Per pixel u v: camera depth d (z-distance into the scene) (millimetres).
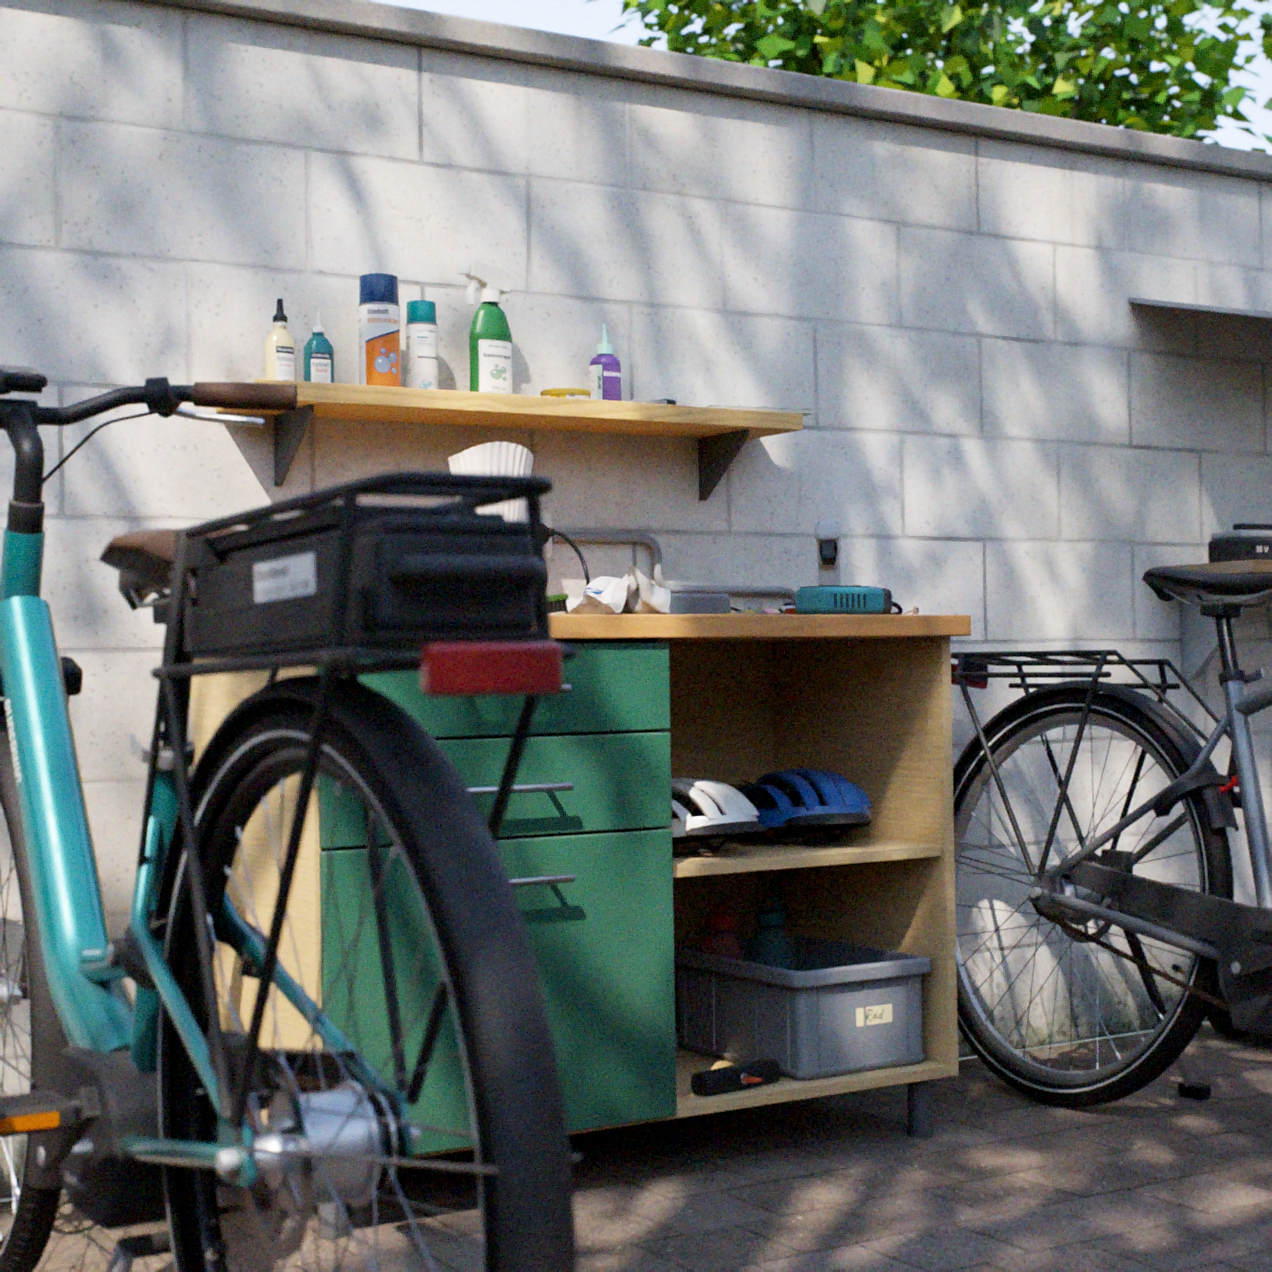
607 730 2917
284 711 1629
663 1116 2952
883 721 3394
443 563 1349
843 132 3811
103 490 3067
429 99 3365
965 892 3924
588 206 3519
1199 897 3202
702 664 3586
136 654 3087
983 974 3943
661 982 2955
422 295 3350
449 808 1408
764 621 3048
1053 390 4072
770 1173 3051
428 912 1392
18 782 2271
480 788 2761
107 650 3064
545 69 3480
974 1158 3123
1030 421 4038
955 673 3724
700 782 3163
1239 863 4318
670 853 2967
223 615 1604
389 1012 1676
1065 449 4085
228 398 2468
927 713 3295
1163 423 4229
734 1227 2762
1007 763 3987
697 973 3381
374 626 1378
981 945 3682
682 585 3587
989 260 3991
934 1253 2624
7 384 2359
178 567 1683
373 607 1377
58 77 3045
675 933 3544
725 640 3343
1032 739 4022
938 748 3272
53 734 2286
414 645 1497
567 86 3502
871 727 3421
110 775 3063
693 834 3081
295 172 3239
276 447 3200
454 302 3380
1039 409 4051
